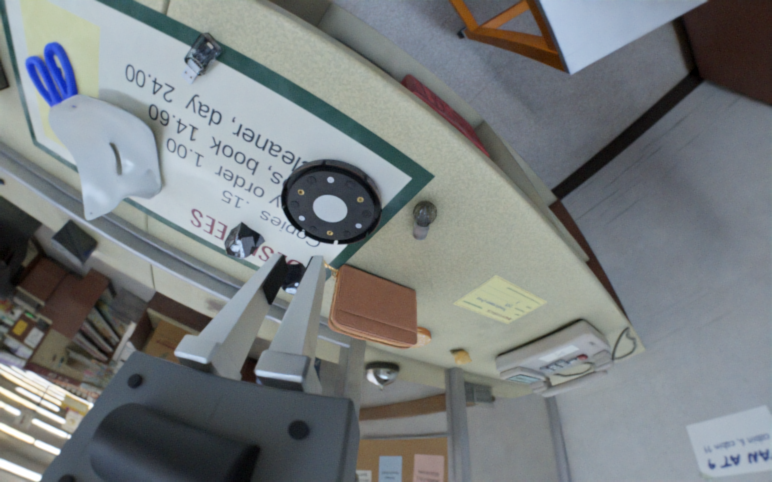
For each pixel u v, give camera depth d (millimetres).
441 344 488
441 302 375
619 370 646
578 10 229
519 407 899
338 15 726
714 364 395
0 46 113
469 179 228
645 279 697
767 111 387
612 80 820
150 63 158
